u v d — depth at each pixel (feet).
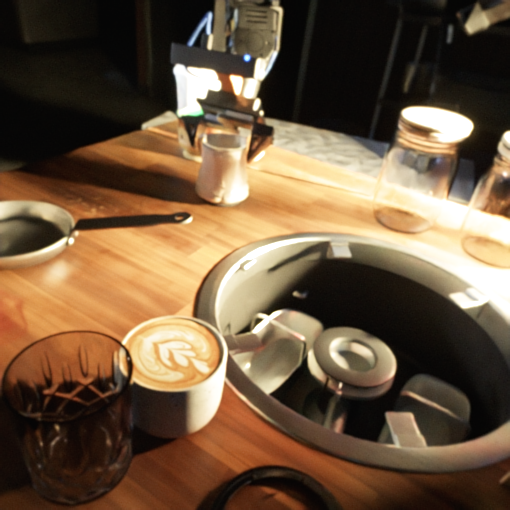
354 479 1.254
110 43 16.435
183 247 2.086
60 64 13.493
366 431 2.059
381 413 2.149
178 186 2.580
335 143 4.628
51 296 1.731
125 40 17.105
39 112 10.144
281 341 2.460
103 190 2.450
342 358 1.979
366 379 1.812
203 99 2.375
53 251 1.868
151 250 2.041
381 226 2.431
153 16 10.970
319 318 2.554
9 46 14.358
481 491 1.267
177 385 1.170
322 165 3.035
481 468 1.323
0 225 2.064
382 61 8.560
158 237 2.133
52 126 9.565
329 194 2.688
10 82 11.627
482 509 1.227
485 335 2.006
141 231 2.160
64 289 1.770
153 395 1.159
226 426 1.346
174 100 11.868
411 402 2.179
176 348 1.272
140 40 11.284
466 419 1.949
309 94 9.563
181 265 1.971
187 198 2.475
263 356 2.358
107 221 1.920
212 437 1.313
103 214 2.250
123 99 11.496
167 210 2.347
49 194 2.356
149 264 1.954
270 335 2.398
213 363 1.241
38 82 11.880
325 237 2.261
